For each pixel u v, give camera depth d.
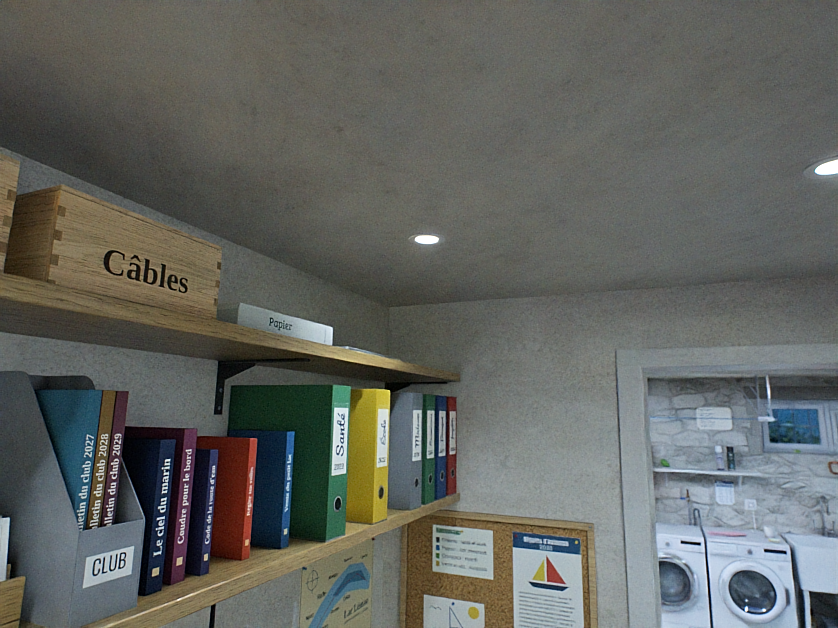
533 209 1.060
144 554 0.769
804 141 0.785
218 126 0.769
